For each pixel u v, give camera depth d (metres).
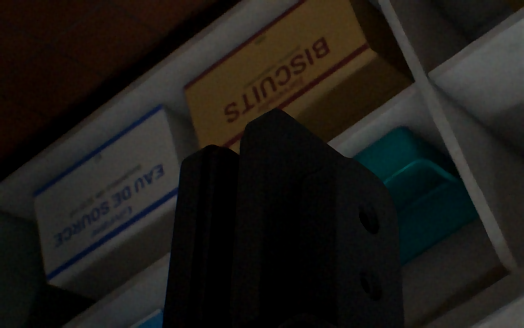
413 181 1.817
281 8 1.931
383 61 1.833
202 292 0.151
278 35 1.921
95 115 1.988
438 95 1.612
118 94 1.978
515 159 1.826
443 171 1.664
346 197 0.157
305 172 0.164
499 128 1.790
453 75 1.631
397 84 1.897
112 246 1.941
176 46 2.035
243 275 0.145
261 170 0.156
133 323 1.864
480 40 1.606
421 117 1.687
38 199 2.069
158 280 1.786
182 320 0.148
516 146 1.853
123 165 1.991
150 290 1.801
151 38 2.038
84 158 2.054
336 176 0.158
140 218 1.910
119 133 2.035
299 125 0.169
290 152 0.163
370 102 1.910
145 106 2.006
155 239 1.971
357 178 0.163
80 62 2.022
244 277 0.145
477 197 1.479
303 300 0.147
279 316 0.142
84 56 2.014
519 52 1.644
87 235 1.958
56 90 2.057
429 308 1.968
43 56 1.978
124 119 2.014
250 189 0.155
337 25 1.854
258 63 1.919
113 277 2.019
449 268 1.980
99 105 2.083
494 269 1.930
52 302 2.057
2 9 1.860
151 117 2.010
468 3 2.102
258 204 0.152
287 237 0.152
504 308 1.345
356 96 1.882
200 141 1.914
